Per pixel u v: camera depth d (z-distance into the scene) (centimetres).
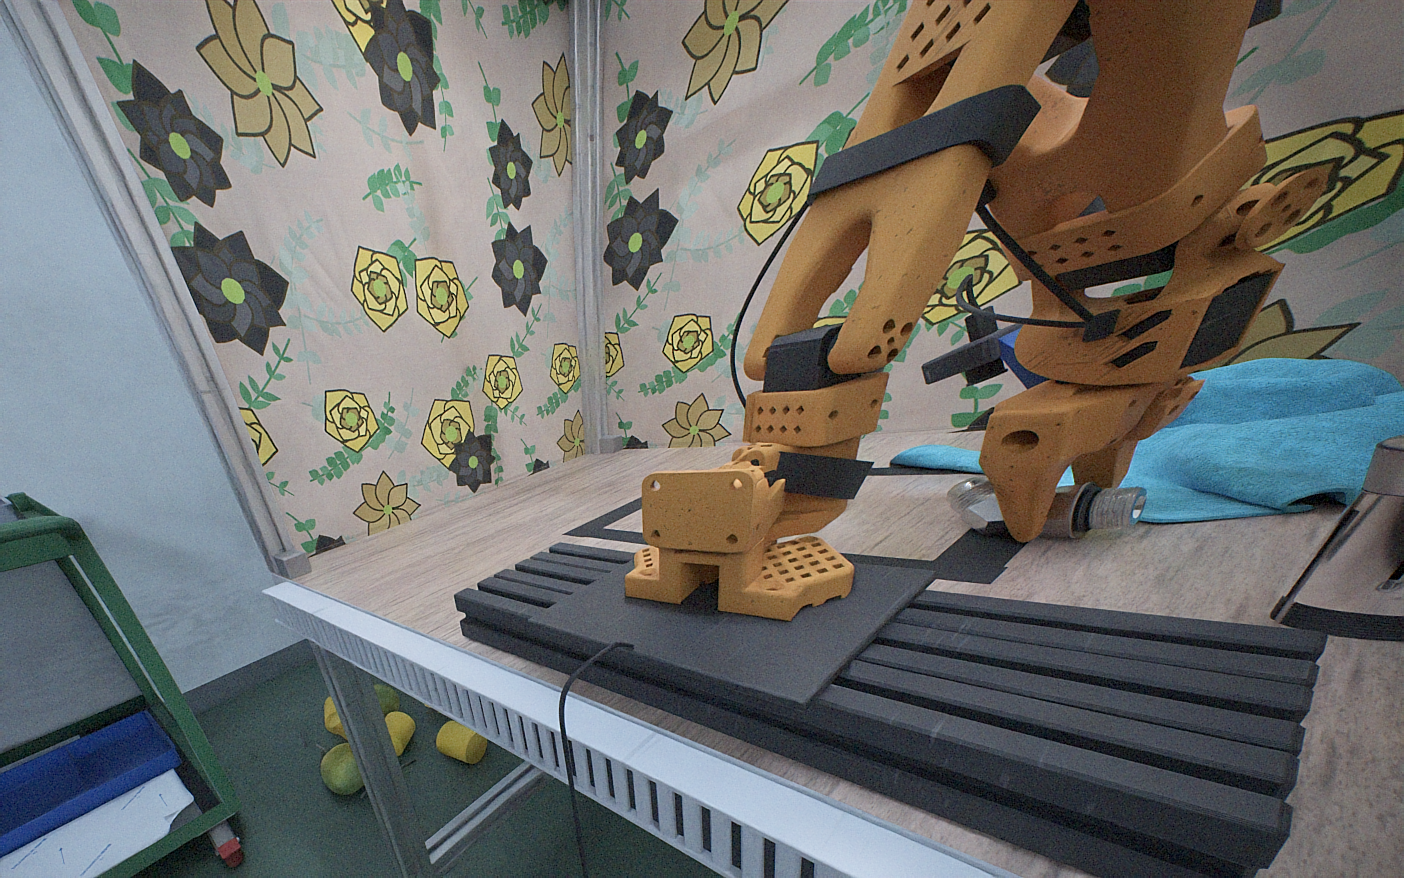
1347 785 22.4
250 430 60.9
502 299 78.7
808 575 28.9
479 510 76.0
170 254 51.2
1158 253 31.3
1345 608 28.4
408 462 74.9
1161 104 26.2
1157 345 32.1
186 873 128.4
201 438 171.1
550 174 79.0
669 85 72.8
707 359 80.6
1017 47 24.0
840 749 23.5
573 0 74.6
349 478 69.8
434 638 42.6
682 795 25.2
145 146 51.5
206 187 54.5
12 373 144.1
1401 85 48.7
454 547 62.6
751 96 68.0
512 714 33.2
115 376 155.5
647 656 26.9
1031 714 21.0
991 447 36.9
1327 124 50.2
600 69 76.8
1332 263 51.7
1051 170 29.3
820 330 27.9
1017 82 24.5
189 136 53.2
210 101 53.8
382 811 82.2
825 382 28.5
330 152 60.5
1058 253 31.9
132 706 175.1
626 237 82.0
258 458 59.3
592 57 75.6
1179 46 25.0
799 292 29.5
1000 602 27.5
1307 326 53.1
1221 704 21.2
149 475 165.1
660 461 82.9
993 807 20.7
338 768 135.1
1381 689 26.0
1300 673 21.6
